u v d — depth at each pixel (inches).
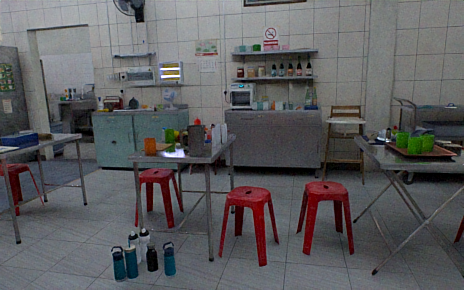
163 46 178.12
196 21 171.21
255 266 85.77
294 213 118.65
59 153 234.55
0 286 79.88
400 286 75.58
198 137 82.97
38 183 163.78
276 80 168.95
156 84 183.88
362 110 162.94
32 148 104.01
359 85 160.65
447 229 102.47
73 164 200.77
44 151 211.20
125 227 111.08
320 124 152.06
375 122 160.60
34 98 203.93
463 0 143.39
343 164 170.89
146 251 88.67
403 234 100.23
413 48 151.85
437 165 69.24
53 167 194.91
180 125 171.01
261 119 157.09
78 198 140.56
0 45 186.99
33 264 89.43
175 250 95.08
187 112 181.02
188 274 83.04
